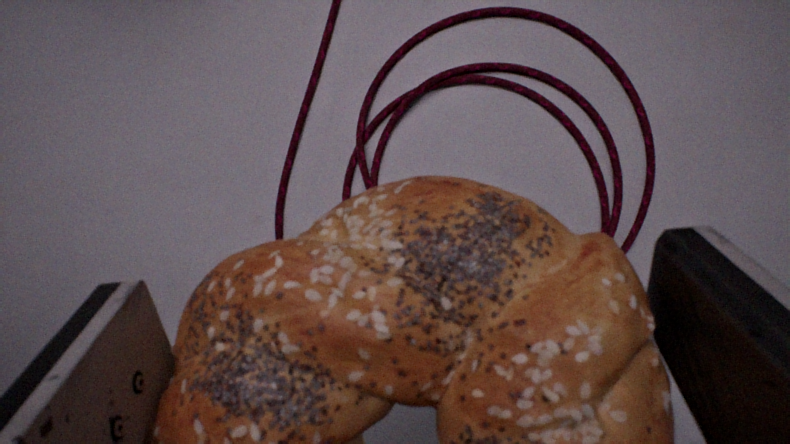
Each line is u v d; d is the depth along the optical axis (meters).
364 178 0.258
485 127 0.260
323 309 0.088
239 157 0.272
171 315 0.274
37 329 0.282
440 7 0.263
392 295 0.090
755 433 0.072
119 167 0.279
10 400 0.071
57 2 0.284
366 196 0.105
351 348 0.088
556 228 0.098
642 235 0.251
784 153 0.245
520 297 0.090
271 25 0.271
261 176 0.271
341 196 0.266
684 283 0.087
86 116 0.281
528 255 0.093
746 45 0.248
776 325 0.070
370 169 0.265
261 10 0.272
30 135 0.284
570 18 0.256
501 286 0.090
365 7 0.267
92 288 0.279
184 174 0.275
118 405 0.087
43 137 0.283
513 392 0.084
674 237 0.093
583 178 0.254
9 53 0.286
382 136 0.261
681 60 0.251
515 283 0.091
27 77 0.285
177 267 0.275
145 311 0.098
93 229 0.280
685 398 0.091
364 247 0.096
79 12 0.282
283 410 0.087
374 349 0.088
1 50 0.287
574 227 0.254
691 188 0.249
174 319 0.274
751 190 0.247
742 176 0.247
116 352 0.088
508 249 0.092
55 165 0.282
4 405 0.071
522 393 0.084
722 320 0.078
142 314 0.097
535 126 0.257
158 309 0.275
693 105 0.250
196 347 0.097
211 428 0.088
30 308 0.283
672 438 0.090
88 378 0.079
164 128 0.276
